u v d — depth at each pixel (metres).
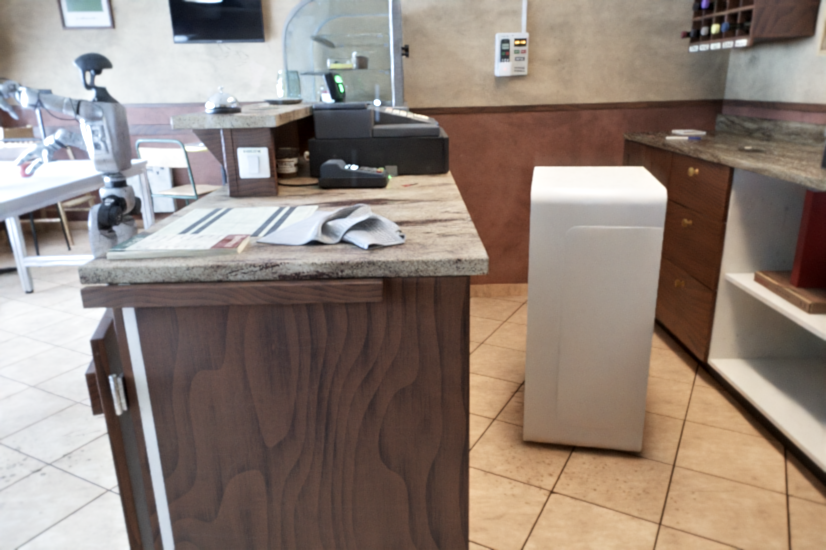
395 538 1.127
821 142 2.404
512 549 1.624
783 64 2.679
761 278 2.154
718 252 2.277
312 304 0.986
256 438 1.061
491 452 2.043
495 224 3.370
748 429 2.146
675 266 2.644
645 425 2.181
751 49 2.922
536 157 3.260
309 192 1.580
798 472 1.915
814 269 1.984
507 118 3.198
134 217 5.379
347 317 0.994
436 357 1.016
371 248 1.026
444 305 0.988
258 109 1.702
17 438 2.206
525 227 3.376
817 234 1.950
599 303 1.846
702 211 2.390
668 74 3.140
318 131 1.787
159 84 5.045
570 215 1.788
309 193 1.566
